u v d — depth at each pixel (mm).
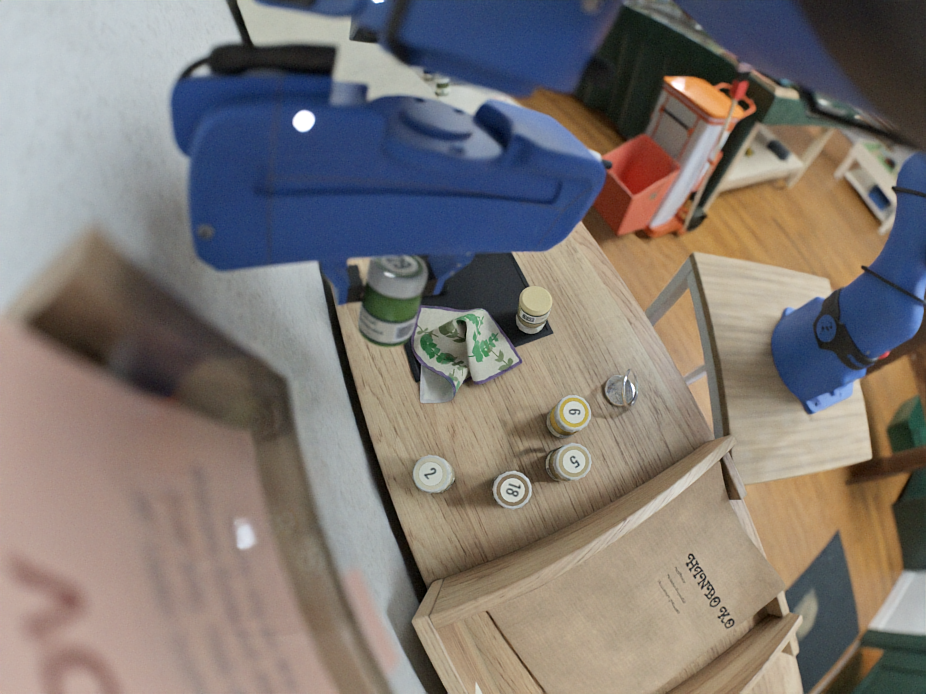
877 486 954
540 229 191
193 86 69
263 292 240
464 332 360
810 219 1744
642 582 272
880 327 236
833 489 1004
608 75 92
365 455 354
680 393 361
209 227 102
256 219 111
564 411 304
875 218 1861
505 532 306
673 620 249
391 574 257
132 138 99
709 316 456
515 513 313
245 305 202
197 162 82
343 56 370
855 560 814
